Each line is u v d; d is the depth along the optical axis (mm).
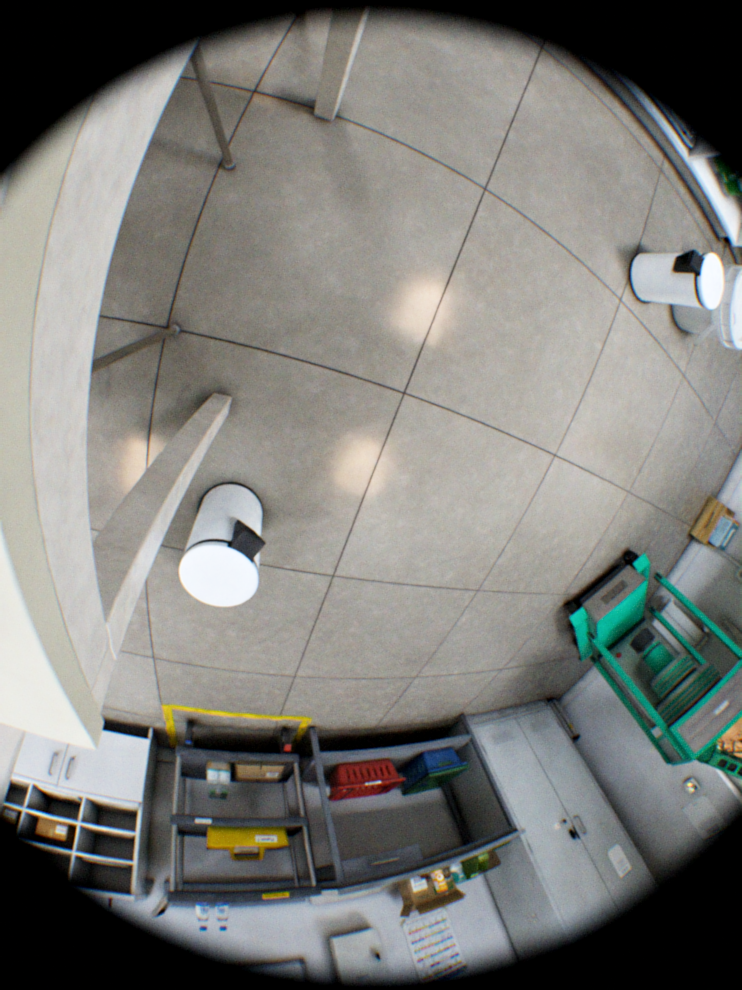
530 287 757
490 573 1253
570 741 1919
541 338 838
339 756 1463
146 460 753
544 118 501
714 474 1484
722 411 1228
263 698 1350
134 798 971
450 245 670
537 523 1187
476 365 841
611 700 2025
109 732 1184
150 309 590
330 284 669
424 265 686
